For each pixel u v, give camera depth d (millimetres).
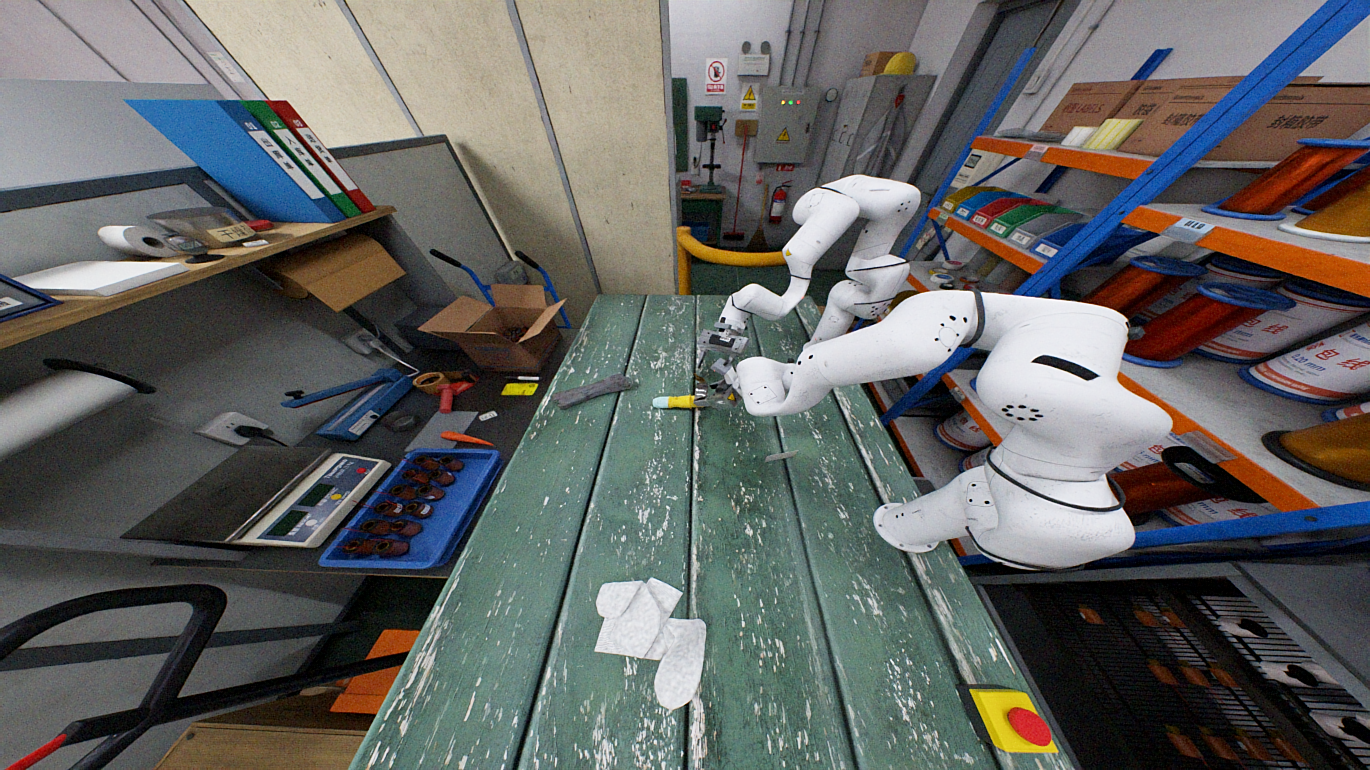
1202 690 995
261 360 895
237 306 844
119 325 676
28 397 512
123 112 1522
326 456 817
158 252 658
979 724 446
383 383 1088
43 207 593
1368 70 799
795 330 1241
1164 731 809
